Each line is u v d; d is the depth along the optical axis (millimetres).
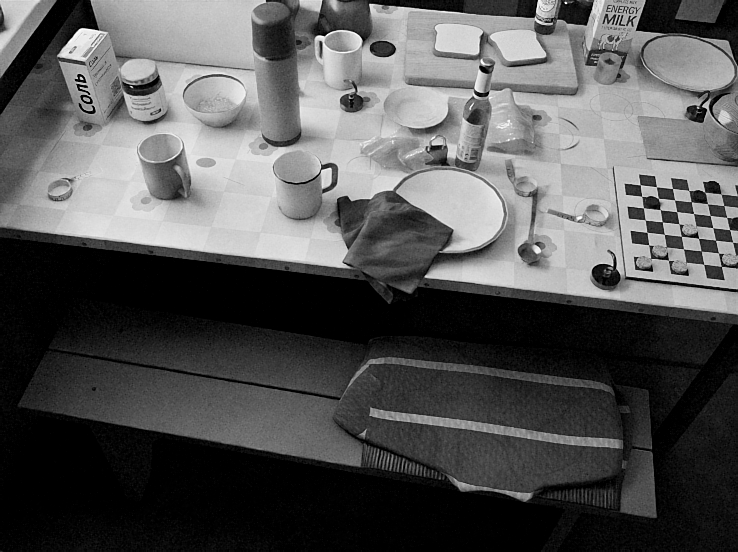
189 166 1361
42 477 1757
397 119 1439
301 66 1562
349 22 1564
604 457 1324
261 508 1728
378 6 1715
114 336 1498
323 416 1400
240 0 1420
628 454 1364
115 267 2165
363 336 2039
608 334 2067
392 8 1711
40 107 1455
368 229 1234
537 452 1334
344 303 2108
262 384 1441
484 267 1231
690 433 1881
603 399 1382
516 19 1660
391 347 1417
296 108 1353
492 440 1345
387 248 1226
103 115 1408
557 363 1419
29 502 1718
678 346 2048
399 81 1539
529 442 1341
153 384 1431
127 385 1428
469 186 1328
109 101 1420
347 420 1359
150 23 1486
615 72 1533
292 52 1267
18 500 1720
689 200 1333
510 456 1334
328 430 1382
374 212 1240
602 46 1553
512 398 1384
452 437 1349
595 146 1430
